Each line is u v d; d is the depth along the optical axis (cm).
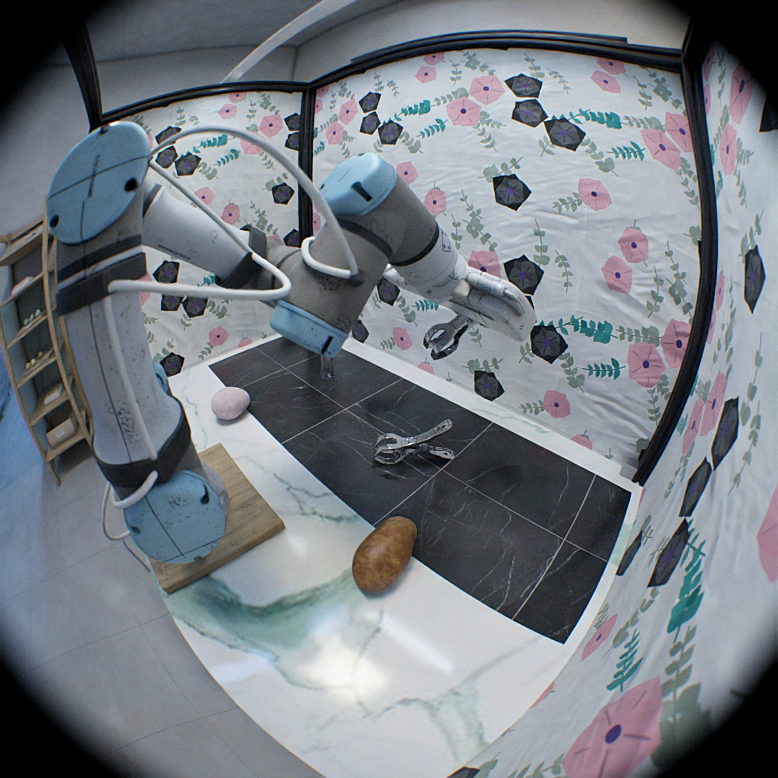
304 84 54.2
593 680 10.5
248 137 11.3
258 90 48.4
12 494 62.8
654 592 13.8
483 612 28.5
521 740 8.5
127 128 6.5
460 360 65.3
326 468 47.9
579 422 50.7
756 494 5.3
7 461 80.9
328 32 98.8
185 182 52.0
